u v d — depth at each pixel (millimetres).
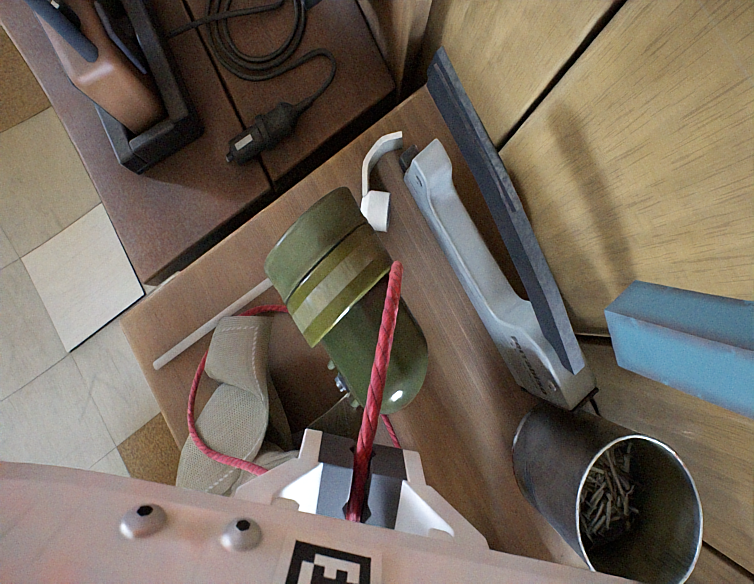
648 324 150
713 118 174
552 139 276
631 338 160
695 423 272
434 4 343
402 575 73
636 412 334
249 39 437
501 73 298
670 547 287
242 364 324
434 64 234
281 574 67
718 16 159
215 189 432
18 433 1183
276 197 481
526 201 344
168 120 392
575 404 285
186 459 320
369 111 449
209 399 348
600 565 299
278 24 439
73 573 61
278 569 68
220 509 76
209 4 432
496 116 330
